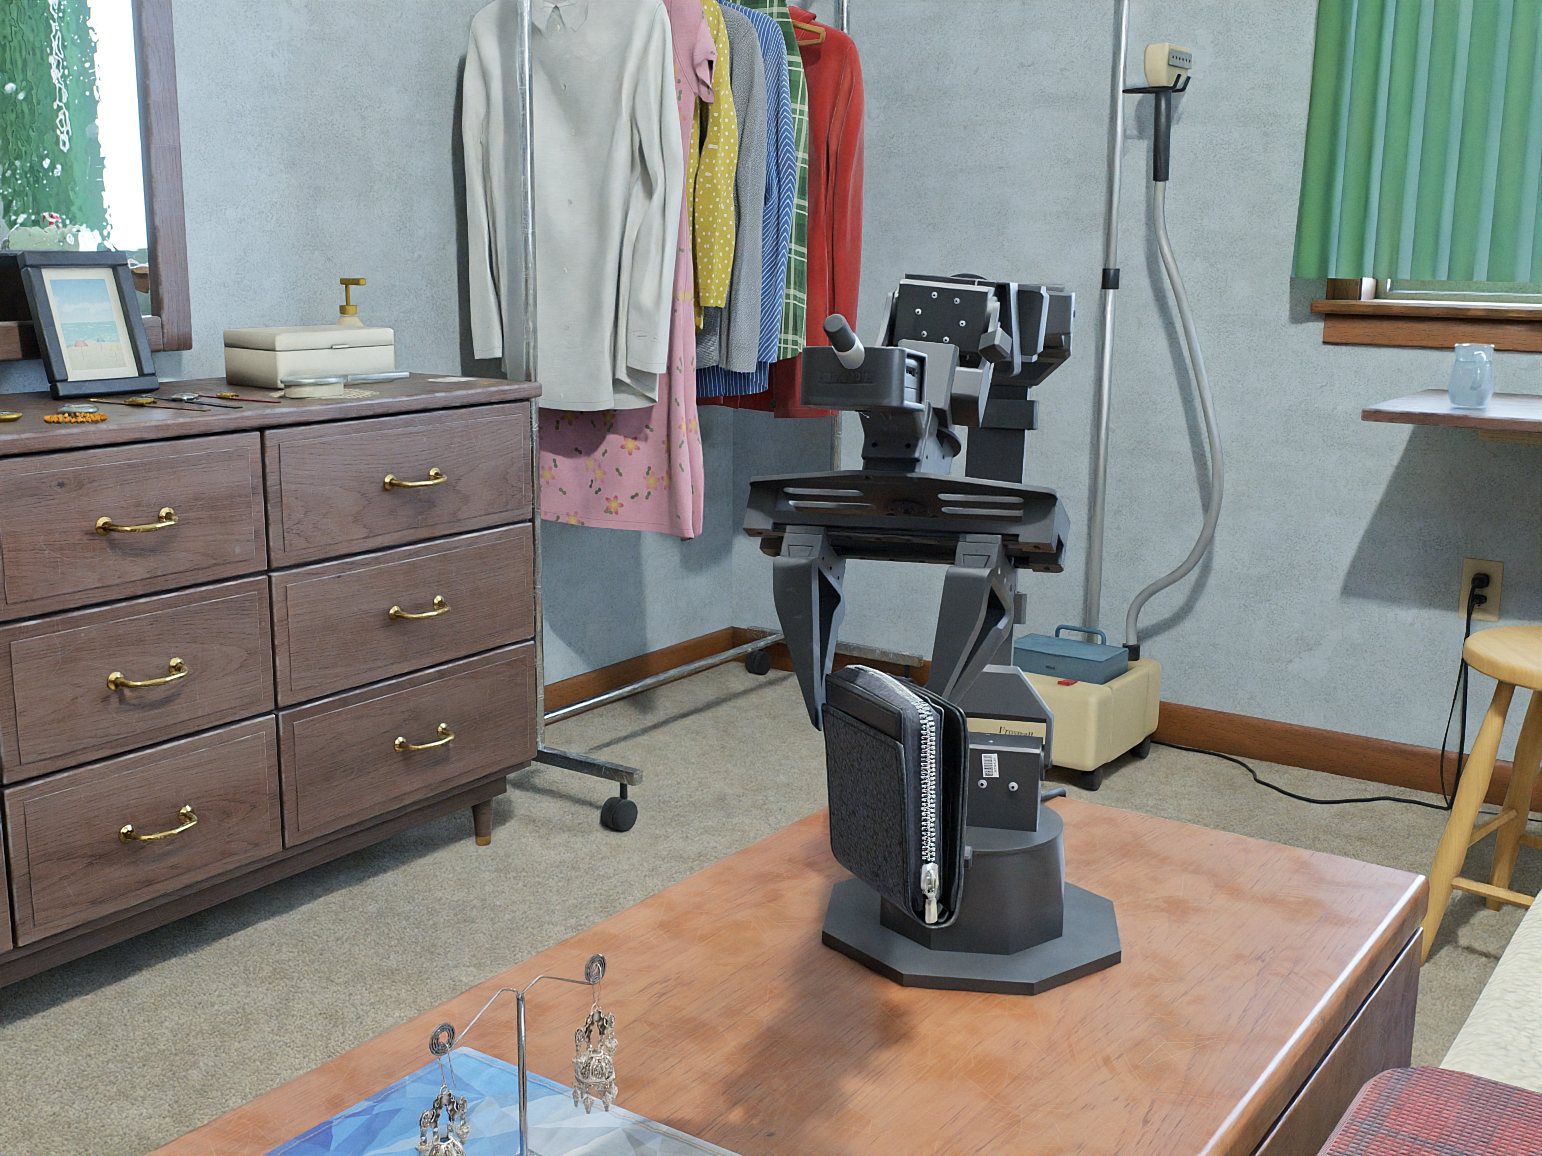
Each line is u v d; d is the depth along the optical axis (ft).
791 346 10.202
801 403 2.296
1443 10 9.045
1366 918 3.895
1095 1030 3.331
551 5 9.144
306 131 9.151
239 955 7.764
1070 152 10.916
